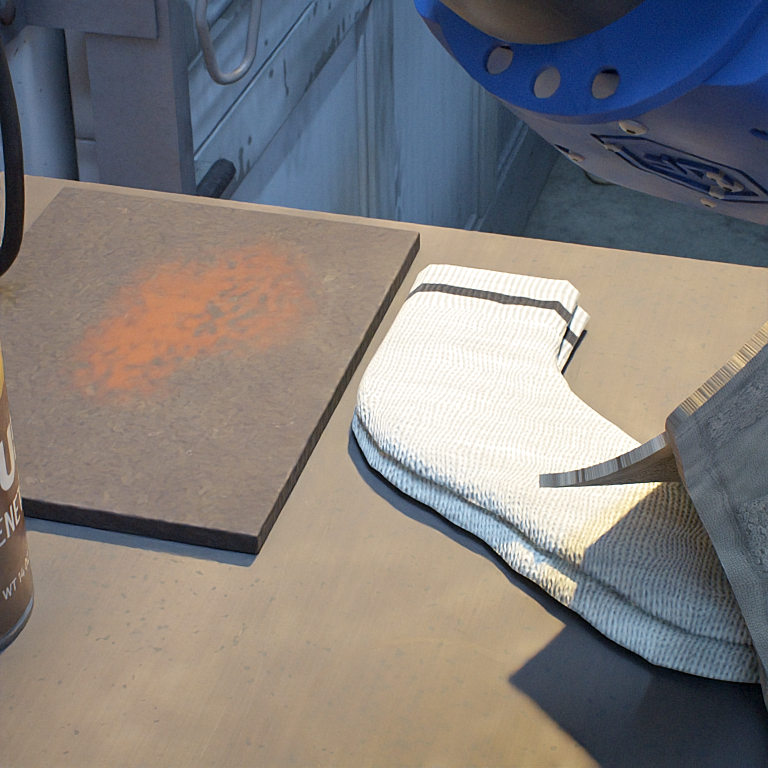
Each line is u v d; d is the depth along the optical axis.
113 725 0.587
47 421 0.699
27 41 1.238
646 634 0.605
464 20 0.398
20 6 1.212
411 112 2.085
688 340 0.752
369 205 1.948
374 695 0.596
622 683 0.599
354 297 0.764
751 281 0.786
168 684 0.601
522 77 0.388
